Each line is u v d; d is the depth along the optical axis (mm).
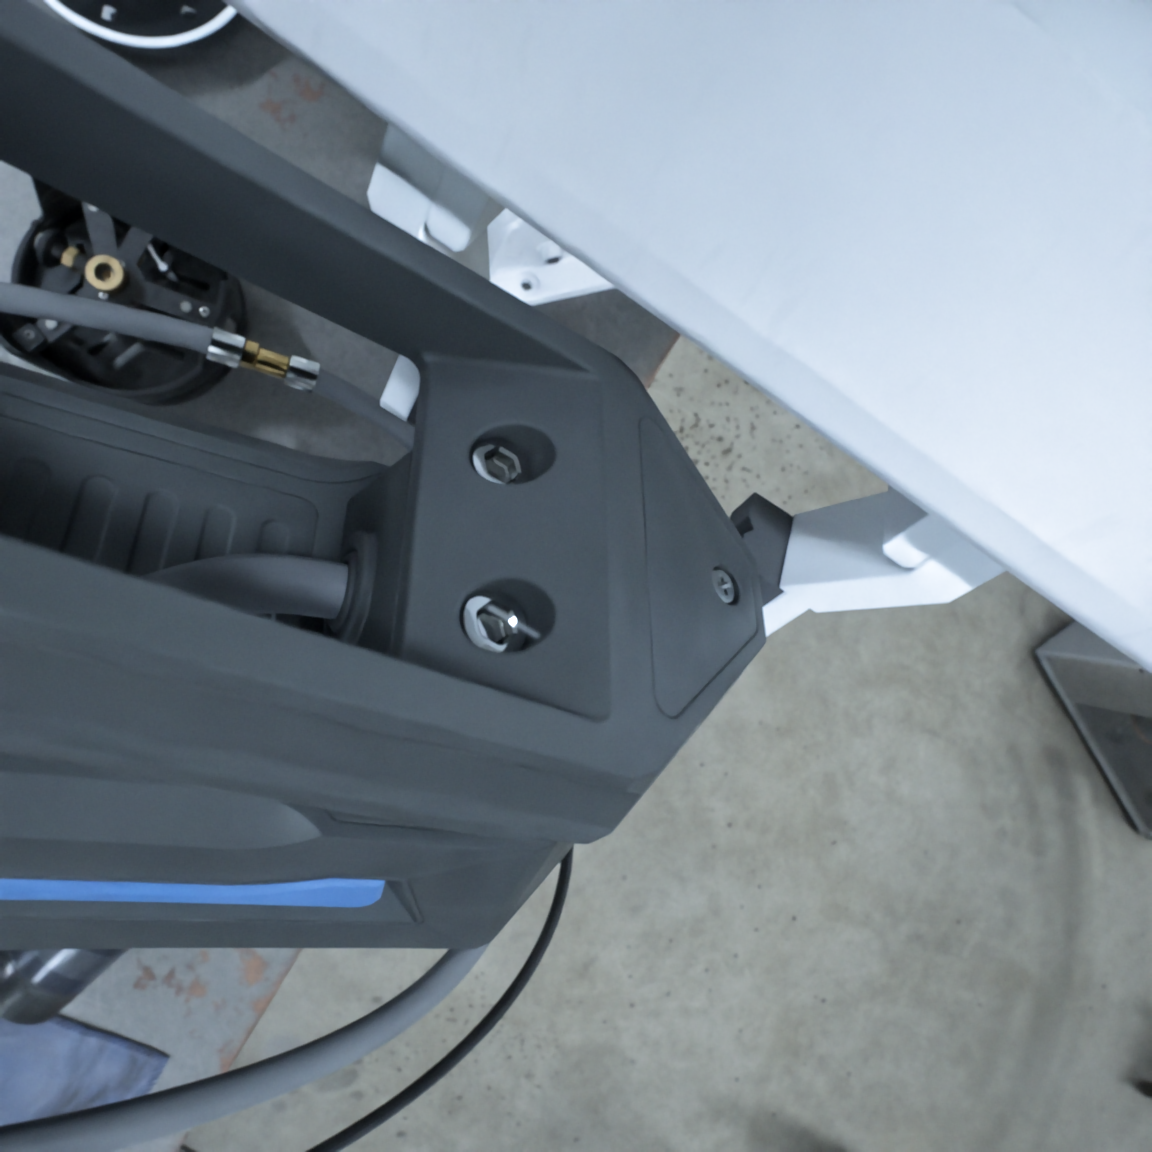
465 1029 1409
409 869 119
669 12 66
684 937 1480
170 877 108
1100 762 1608
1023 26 60
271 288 92
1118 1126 1648
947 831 1576
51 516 102
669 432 108
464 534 90
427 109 78
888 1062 1557
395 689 65
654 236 79
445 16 72
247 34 518
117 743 63
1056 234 68
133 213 81
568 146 76
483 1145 1417
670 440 107
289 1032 1356
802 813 1520
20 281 467
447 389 100
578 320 558
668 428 108
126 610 53
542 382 101
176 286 488
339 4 74
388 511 102
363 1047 182
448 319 93
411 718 65
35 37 63
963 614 1577
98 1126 147
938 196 69
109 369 482
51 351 483
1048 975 1618
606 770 78
